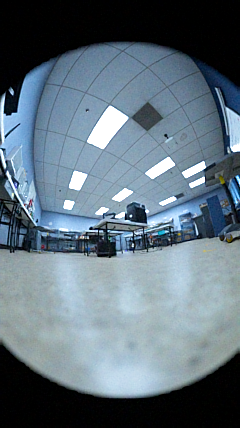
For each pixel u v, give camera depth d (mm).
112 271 508
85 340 55
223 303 60
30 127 815
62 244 5743
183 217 6260
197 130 1495
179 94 702
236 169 480
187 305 108
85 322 94
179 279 244
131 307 147
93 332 74
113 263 833
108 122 1586
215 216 1682
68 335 55
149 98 987
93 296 199
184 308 103
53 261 801
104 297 197
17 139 631
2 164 304
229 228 502
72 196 4523
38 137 1300
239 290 55
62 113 1031
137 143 2262
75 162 2620
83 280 331
